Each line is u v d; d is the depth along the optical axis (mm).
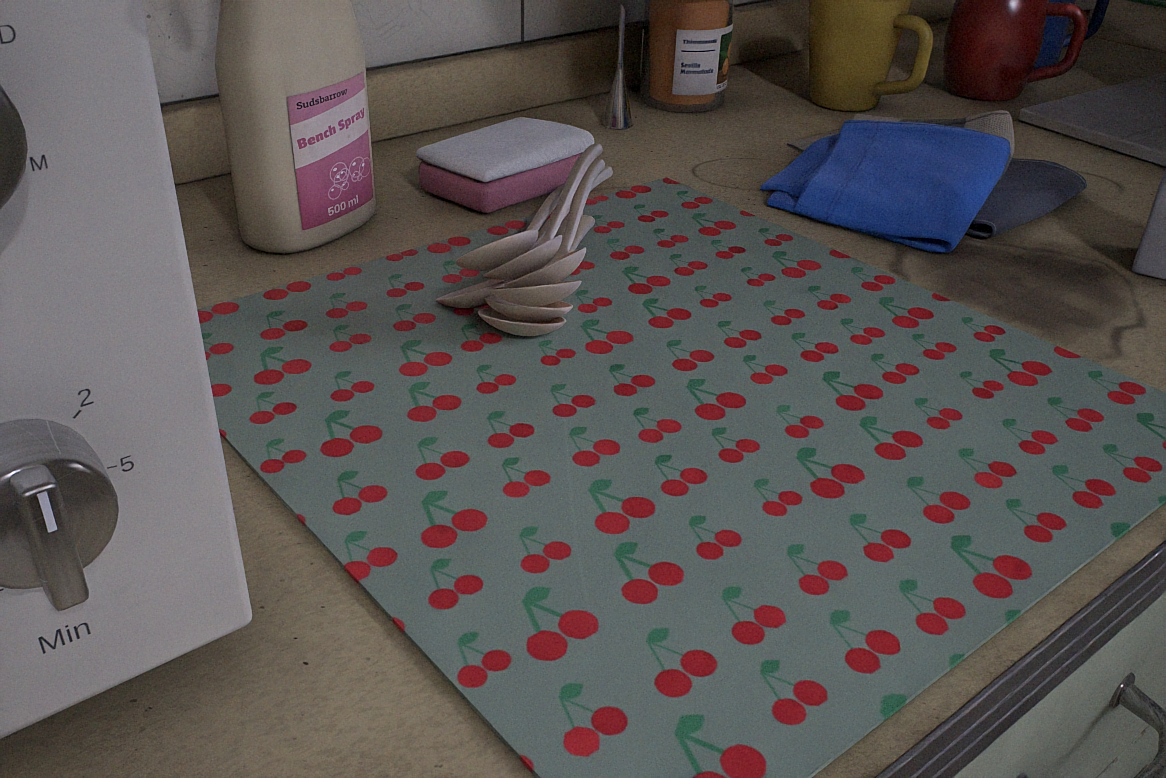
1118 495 450
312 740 335
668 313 578
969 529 429
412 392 504
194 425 308
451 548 410
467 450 465
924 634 378
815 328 569
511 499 437
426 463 457
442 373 519
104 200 264
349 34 611
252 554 408
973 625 383
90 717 340
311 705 347
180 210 685
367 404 494
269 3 563
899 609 389
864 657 368
